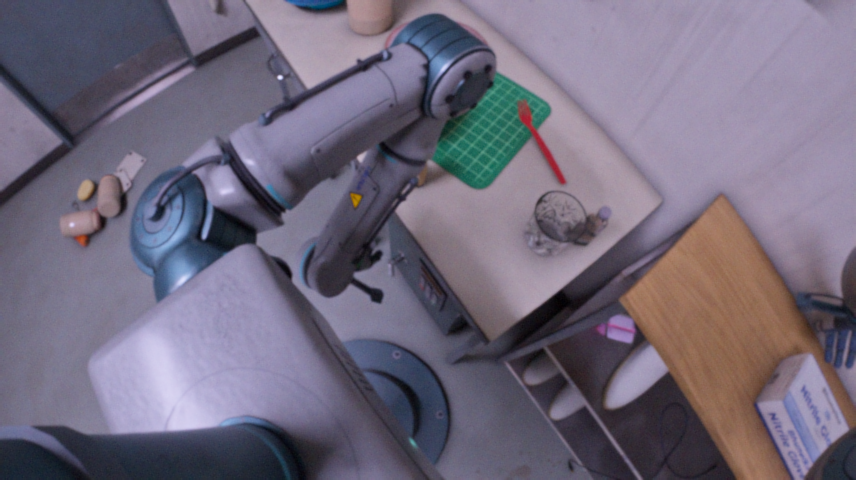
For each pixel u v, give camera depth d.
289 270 0.323
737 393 0.462
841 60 0.306
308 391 0.201
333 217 0.507
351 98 0.310
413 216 0.690
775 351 0.491
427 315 1.372
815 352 0.494
